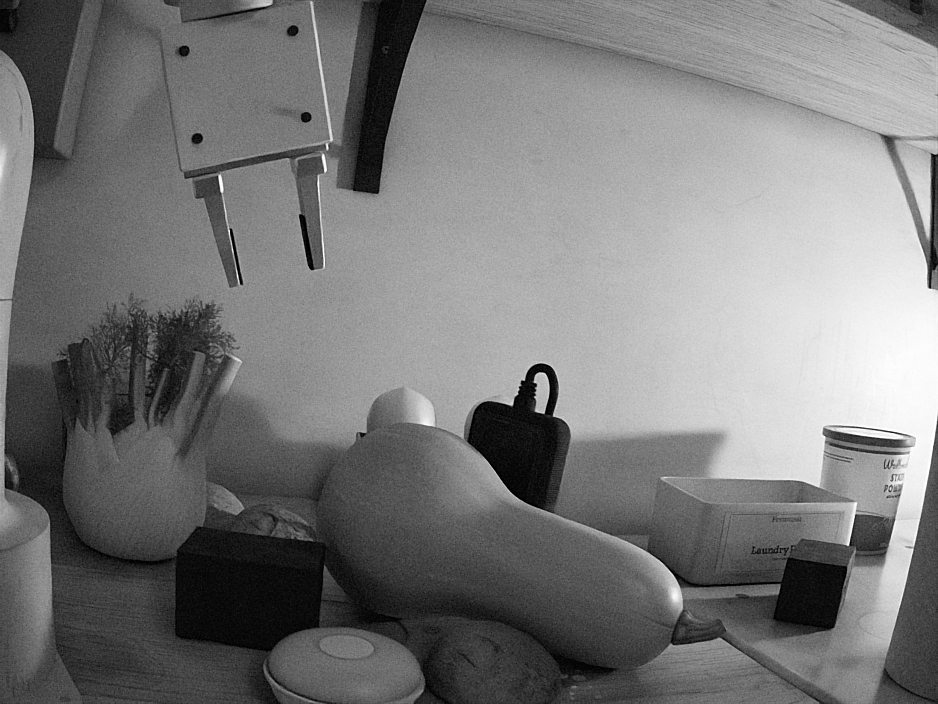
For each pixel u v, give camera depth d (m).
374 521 0.419
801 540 0.602
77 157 0.662
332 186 0.729
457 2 0.707
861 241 0.904
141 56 0.674
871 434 0.765
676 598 0.397
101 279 0.675
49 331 0.662
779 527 0.635
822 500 0.710
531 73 0.777
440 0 0.706
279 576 0.385
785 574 0.546
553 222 0.790
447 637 0.384
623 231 0.811
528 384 0.513
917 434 0.949
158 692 0.316
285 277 0.721
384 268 0.746
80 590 0.413
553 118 0.786
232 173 0.704
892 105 0.785
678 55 0.773
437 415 0.765
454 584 0.418
